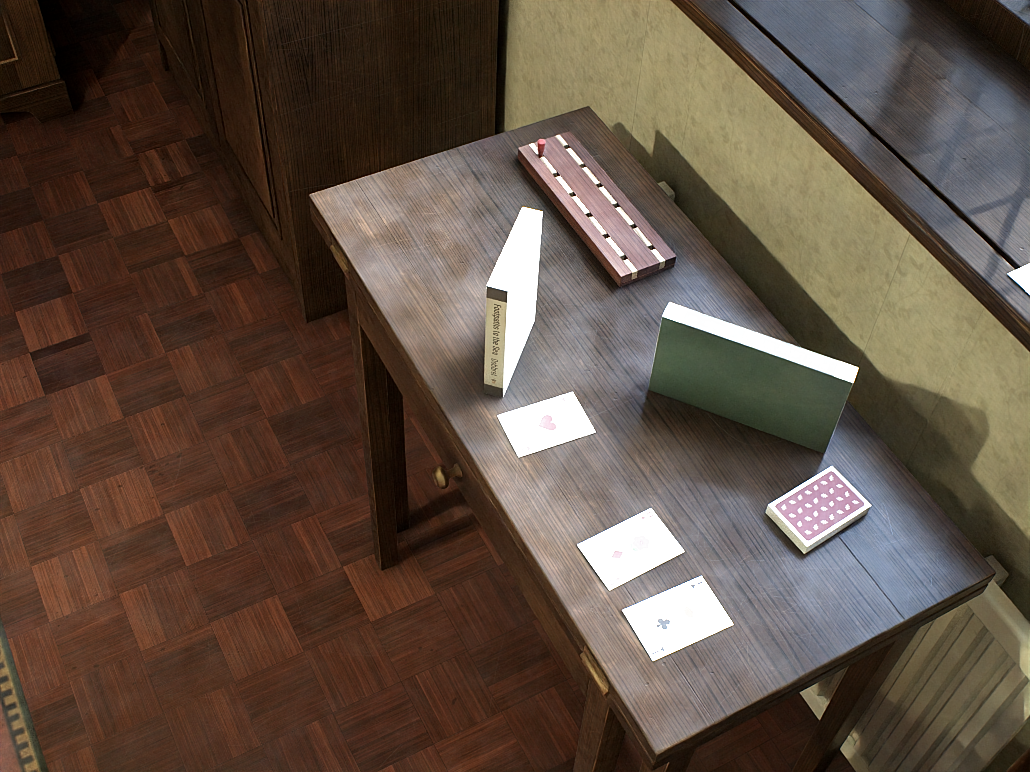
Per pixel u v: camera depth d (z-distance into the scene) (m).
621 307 1.392
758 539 1.203
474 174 1.525
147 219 2.512
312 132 2.016
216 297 2.382
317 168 2.078
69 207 2.527
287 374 2.267
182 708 1.849
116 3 2.988
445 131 2.160
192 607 1.958
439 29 1.989
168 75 2.813
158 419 2.191
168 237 2.481
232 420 2.196
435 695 1.879
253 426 2.189
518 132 1.579
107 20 2.942
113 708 1.844
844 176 1.396
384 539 1.943
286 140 2.001
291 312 2.364
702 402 1.295
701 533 1.206
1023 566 1.351
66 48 2.868
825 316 1.530
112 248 2.456
